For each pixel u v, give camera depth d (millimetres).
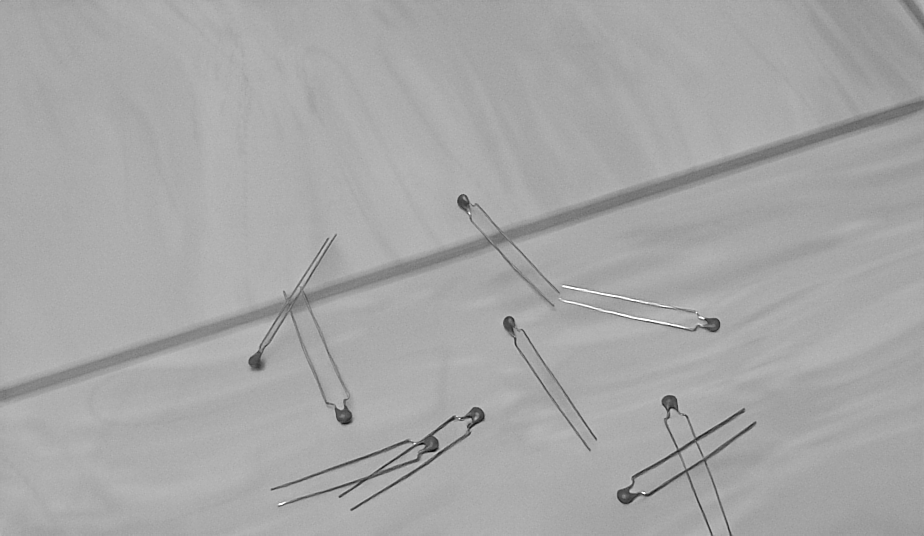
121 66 418
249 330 376
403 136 411
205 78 417
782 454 368
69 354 370
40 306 376
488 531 352
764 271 395
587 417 370
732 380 378
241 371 370
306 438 362
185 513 350
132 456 356
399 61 425
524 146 412
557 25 435
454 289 387
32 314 375
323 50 425
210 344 374
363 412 367
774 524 358
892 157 418
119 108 410
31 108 408
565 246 396
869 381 380
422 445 363
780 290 393
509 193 403
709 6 443
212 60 421
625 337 382
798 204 408
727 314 388
